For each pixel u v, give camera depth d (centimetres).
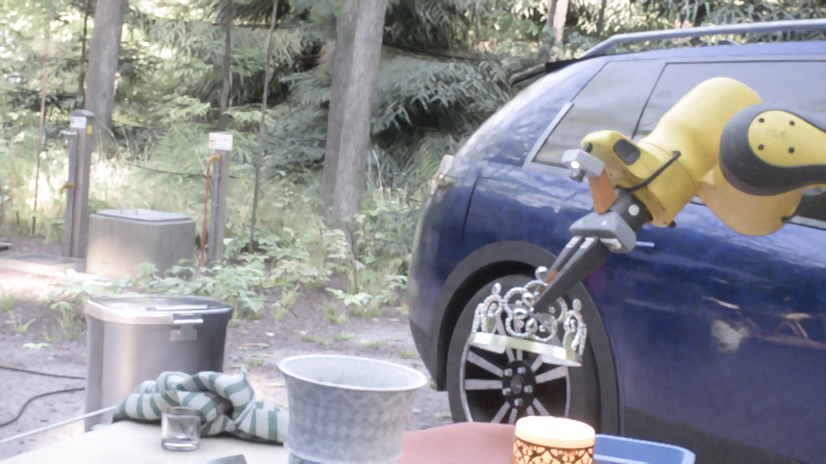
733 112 138.7
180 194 1112.7
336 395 164.9
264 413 191.4
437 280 444.8
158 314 343.0
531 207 407.9
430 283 448.9
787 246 331.6
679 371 354.9
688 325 352.6
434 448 191.5
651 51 399.2
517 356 414.6
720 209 138.9
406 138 1431.6
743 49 369.8
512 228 413.1
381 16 924.6
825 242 324.0
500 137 434.5
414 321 463.2
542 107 423.6
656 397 362.0
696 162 137.5
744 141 127.7
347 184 929.4
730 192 133.3
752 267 337.9
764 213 133.9
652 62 395.8
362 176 932.9
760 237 338.7
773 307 330.9
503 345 135.7
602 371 377.7
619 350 372.7
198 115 1489.4
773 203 131.5
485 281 440.0
